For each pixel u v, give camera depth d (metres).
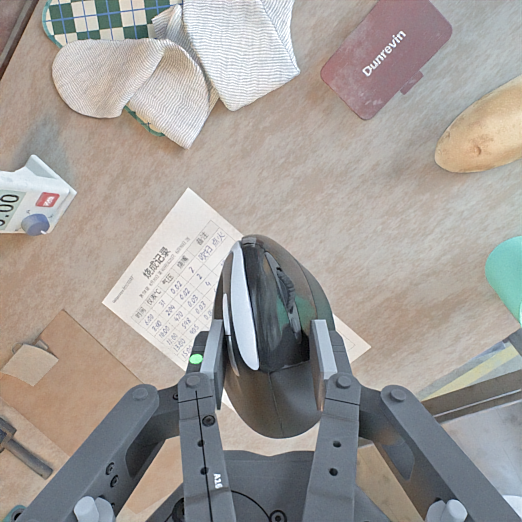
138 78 0.367
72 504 0.102
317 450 0.110
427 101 0.345
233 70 0.356
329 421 0.119
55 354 0.543
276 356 0.156
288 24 0.344
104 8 0.372
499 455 0.474
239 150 0.395
